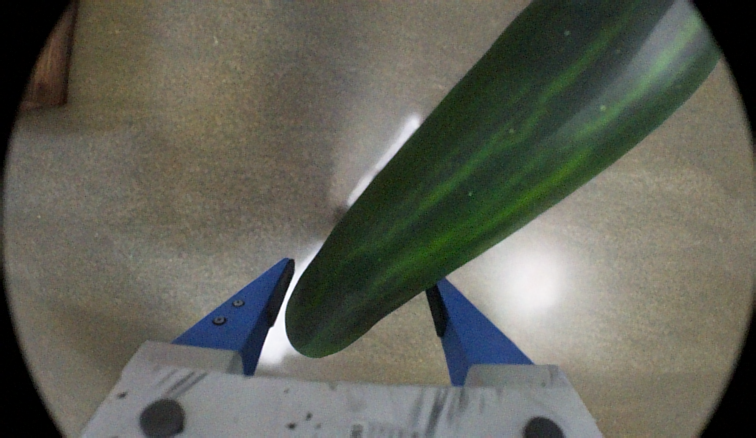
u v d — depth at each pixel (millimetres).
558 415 50
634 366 206
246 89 174
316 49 173
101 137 173
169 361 66
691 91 52
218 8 168
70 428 196
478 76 69
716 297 203
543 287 195
